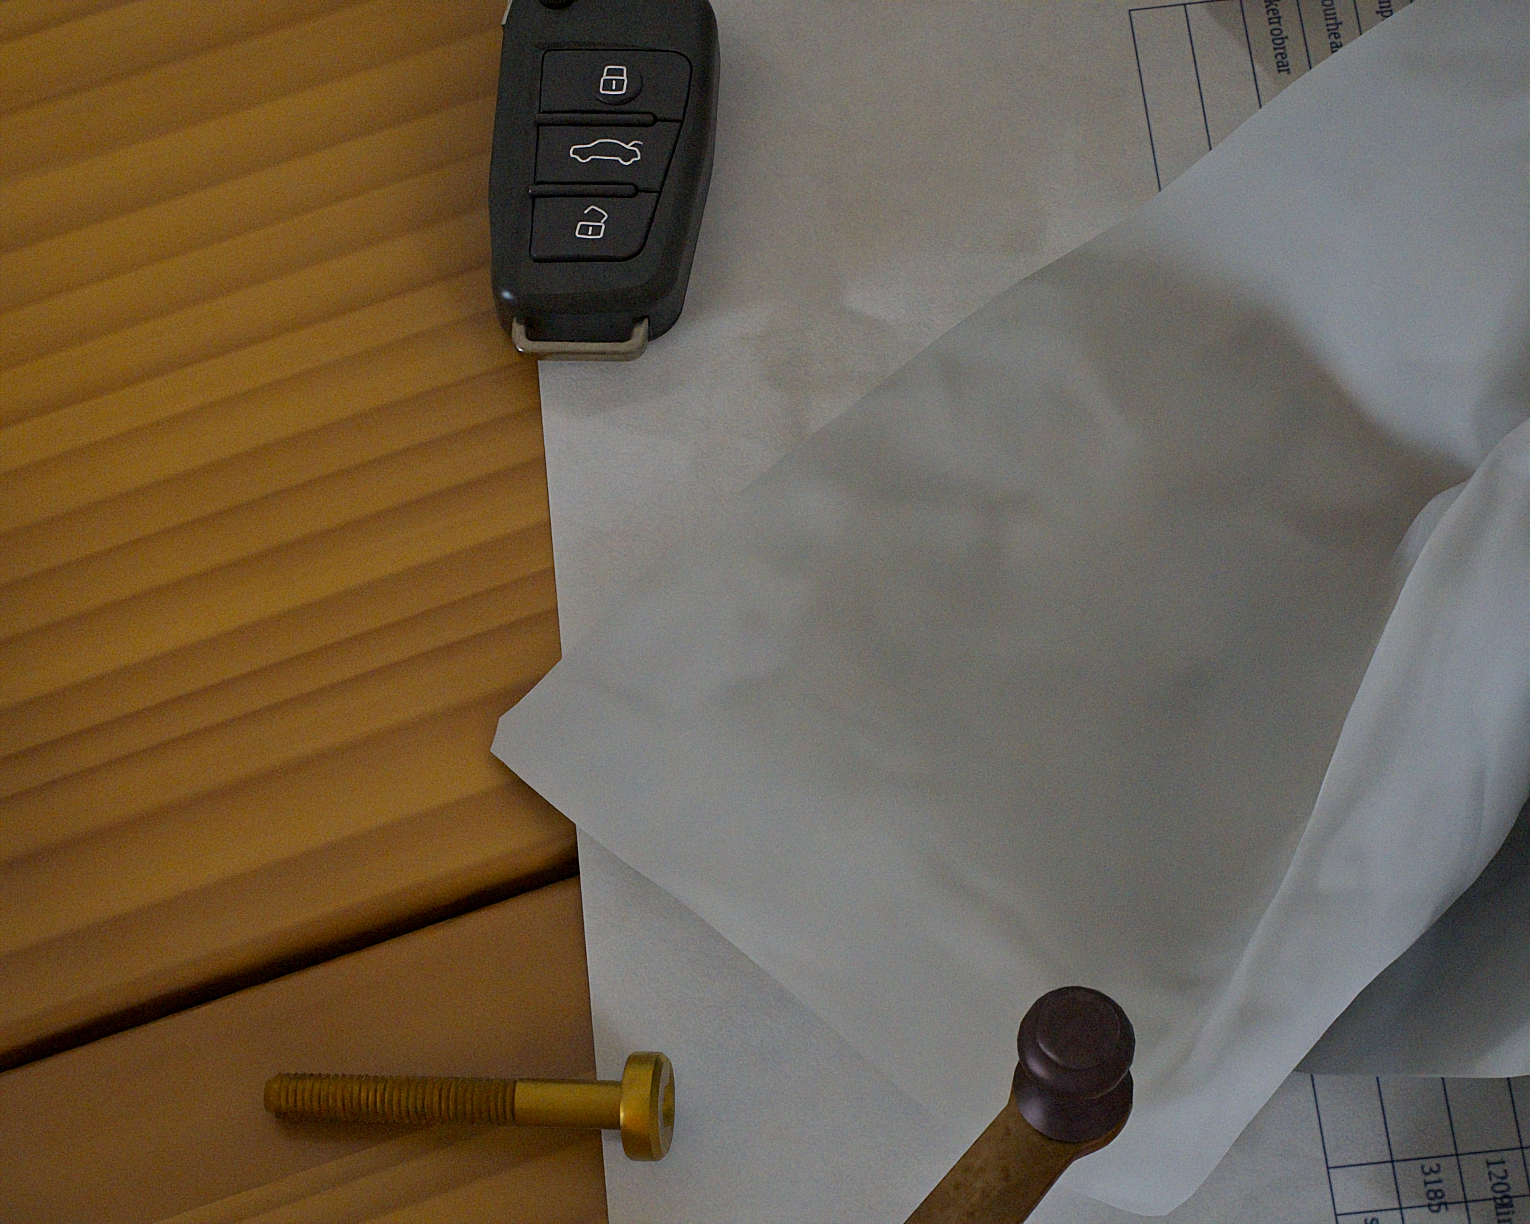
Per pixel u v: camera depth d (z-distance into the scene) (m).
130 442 0.524
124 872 0.495
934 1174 0.469
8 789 0.502
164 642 0.510
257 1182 0.476
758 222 0.531
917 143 0.535
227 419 0.524
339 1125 0.478
